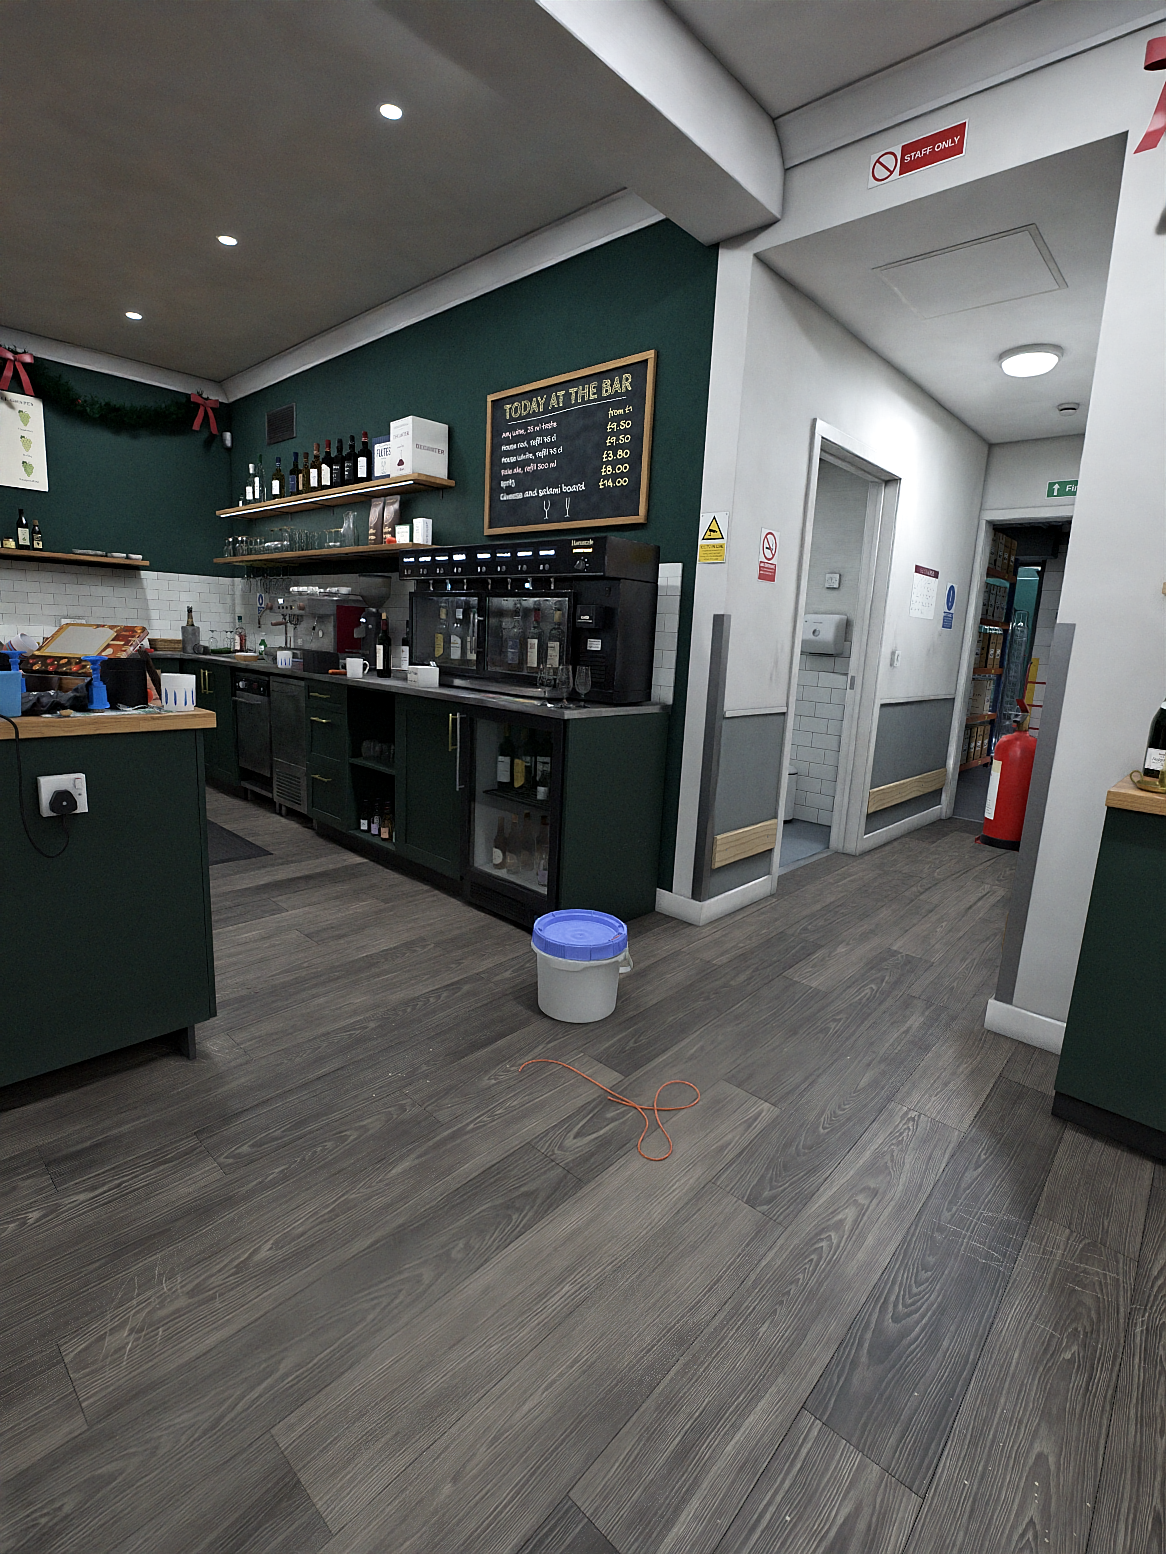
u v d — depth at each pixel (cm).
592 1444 109.0
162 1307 127.0
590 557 278.8
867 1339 128.1
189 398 551.7
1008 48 203.2
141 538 543.9
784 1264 143.3
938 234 247.1
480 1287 134.9
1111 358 199.4
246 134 265.9
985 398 404.6
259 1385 114.8
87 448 510.3
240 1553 93.2
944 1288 139.3
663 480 303.9
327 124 258.9
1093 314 297.3
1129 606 202.7
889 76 221.3
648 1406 115.0
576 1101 191.1
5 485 479.6
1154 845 168.9
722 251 275.0
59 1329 121.7
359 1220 148.8
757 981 264.4
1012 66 205.2
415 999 239.1
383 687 343.6
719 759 305.2
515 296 350.5
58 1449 103.7
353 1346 122.2
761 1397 117.2
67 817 169.3
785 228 257.7
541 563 296.8
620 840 301.0
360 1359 120.1
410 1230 147.0
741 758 318.4
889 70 219.7
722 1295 135.8
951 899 362.7
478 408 376.3
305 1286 133.0
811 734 500.8
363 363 442.1
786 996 254.2
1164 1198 165.2
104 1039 182.7
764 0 198.7
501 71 194.8
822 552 482.4
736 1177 166.5
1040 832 223.3
